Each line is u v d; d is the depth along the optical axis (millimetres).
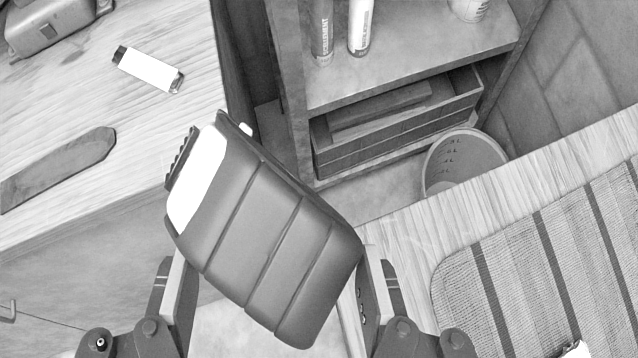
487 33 880
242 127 193
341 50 861
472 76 1100
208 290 964
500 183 359
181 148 168
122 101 480
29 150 460
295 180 159
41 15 464
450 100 1054
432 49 863
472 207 352
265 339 1152
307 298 143
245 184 140
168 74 487
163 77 486
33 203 436
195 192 149
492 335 314
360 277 166
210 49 502
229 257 140
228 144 145
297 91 742
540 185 358
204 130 160
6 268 501
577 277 327
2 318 552
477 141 1113
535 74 932
